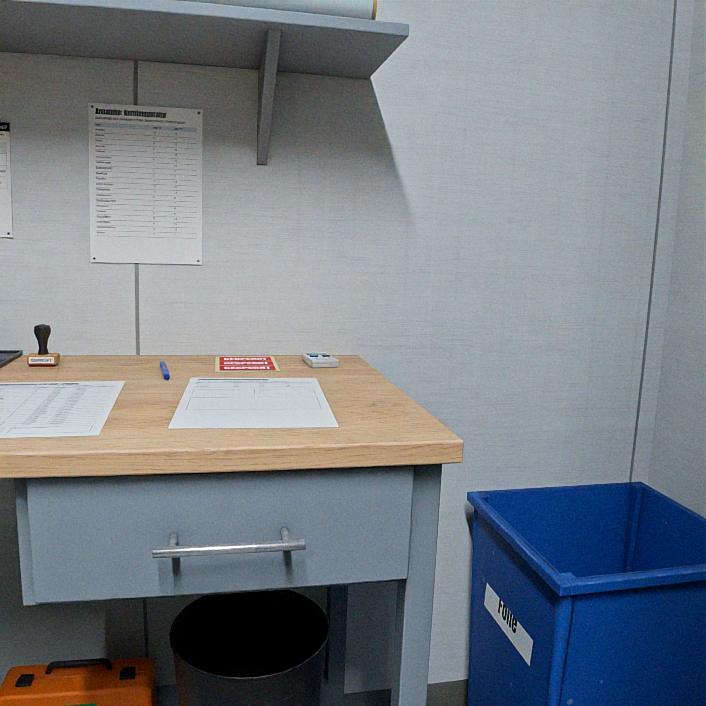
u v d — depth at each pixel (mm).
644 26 1360
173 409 856
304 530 756
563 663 1052
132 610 1333
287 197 1264
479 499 1352
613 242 1427
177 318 1257
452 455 763
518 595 1185
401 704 841
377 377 1115
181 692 1007
